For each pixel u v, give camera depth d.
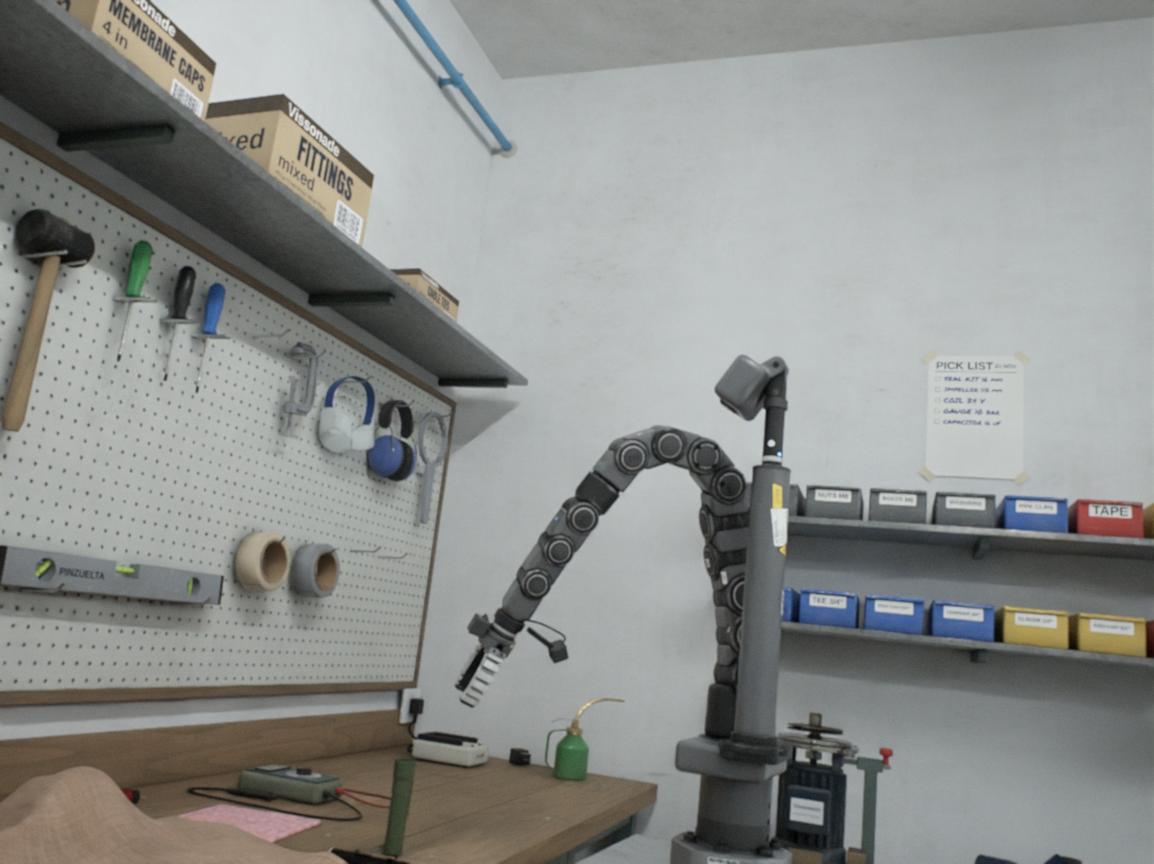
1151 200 2.218
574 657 2.390
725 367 2.449
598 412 2.530
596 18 2.558
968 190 2.360
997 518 2.091
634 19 2.545
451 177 2.596
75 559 1.379
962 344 2.275
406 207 2.369
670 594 2.352
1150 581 2.033
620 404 2.516
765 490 1.274
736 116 2.613
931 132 2.426
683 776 2.238
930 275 2.339
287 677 1.931
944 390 2.259
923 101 2.453
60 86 1.259
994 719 2.063
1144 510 1.936
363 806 1.599
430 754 2.171
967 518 1.973
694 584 2.339
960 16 2.392
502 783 1.992
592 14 2.544
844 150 2.489
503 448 2.593
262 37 1.823
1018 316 2.250
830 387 2.350
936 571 2.172
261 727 1.857
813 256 2.446
